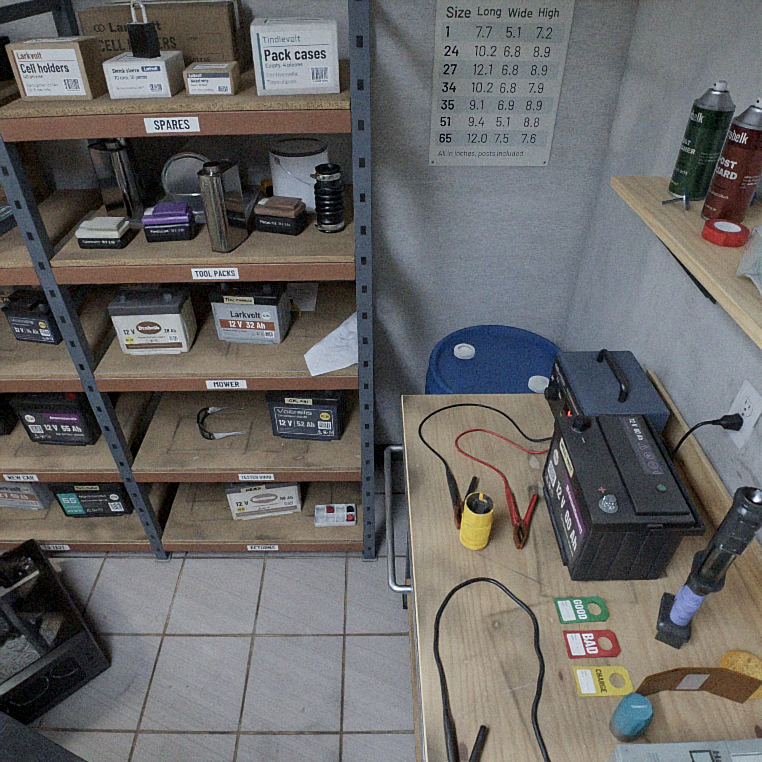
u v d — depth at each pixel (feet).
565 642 3.047
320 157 4.749
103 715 5.440
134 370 5.069
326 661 5.893
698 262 2.584
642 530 3.008
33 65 3.664
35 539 6.355
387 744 5.266
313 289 6.182
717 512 3.600
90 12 3.993
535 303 6.524
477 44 4.844
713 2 3.605
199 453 5.988
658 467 3.218
